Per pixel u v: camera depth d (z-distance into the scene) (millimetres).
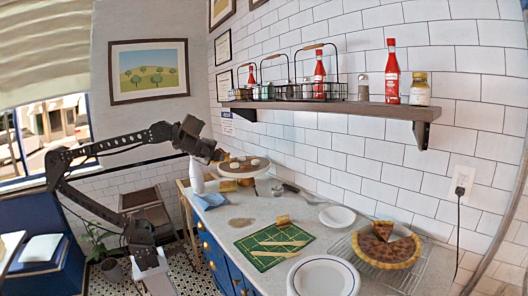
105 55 1174
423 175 536
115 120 1328
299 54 868
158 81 1500
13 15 466
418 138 443
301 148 975
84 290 866
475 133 386
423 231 541
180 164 1751
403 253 454
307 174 972
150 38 1385
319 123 858
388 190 646
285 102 703
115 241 1385
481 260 356
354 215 731
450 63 409
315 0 725
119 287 1078
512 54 250
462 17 337
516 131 281
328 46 738
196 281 1315
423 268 421
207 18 1634
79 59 1024
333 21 689
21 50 632
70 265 838
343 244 601
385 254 471
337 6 656
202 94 1787
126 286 1111
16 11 477
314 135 893
